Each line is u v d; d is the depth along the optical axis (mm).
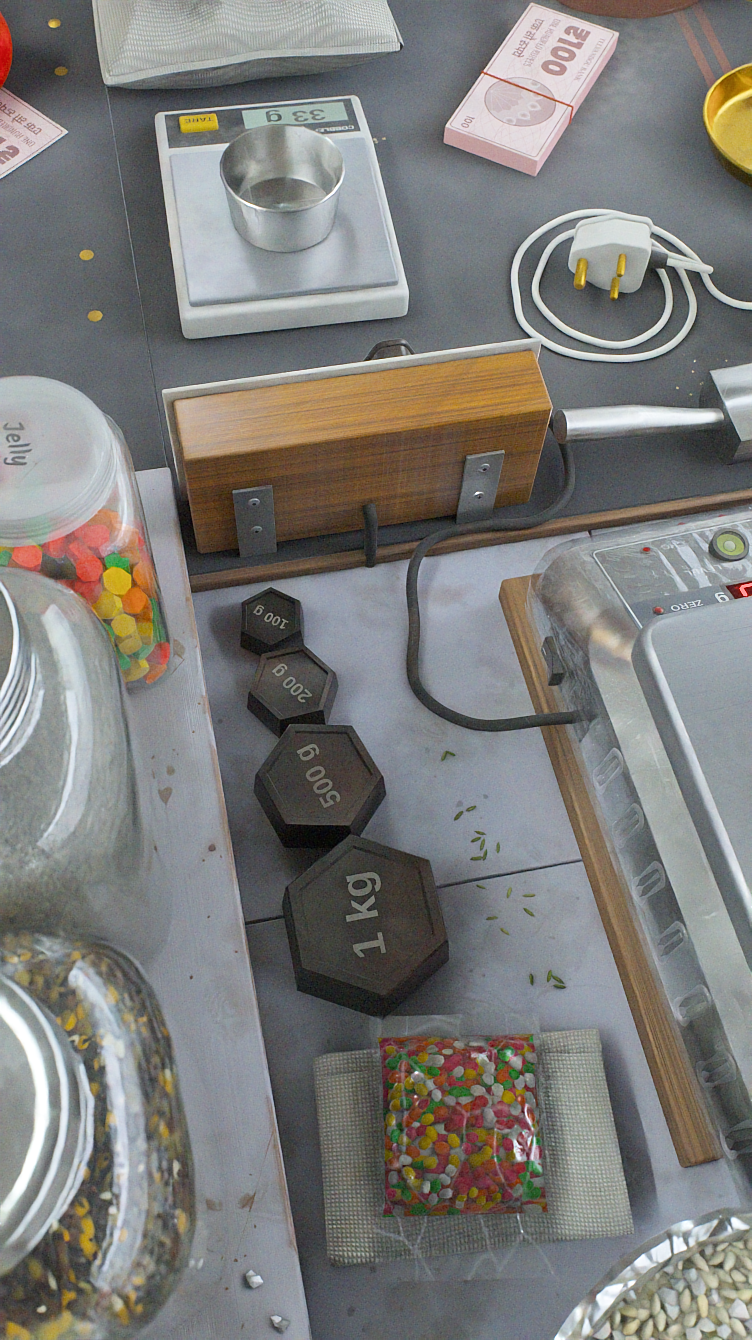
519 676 654
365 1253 503
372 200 749
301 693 624
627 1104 558
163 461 694
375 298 724
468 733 638
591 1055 543
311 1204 536
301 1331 487
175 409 601
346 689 648
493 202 793
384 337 740
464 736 638
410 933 556
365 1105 528
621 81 848
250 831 611
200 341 734
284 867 603
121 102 824
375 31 798
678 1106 541
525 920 595
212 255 725
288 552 670
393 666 654
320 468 614
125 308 743
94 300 746
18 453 479
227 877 569
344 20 790
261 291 713
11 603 375
